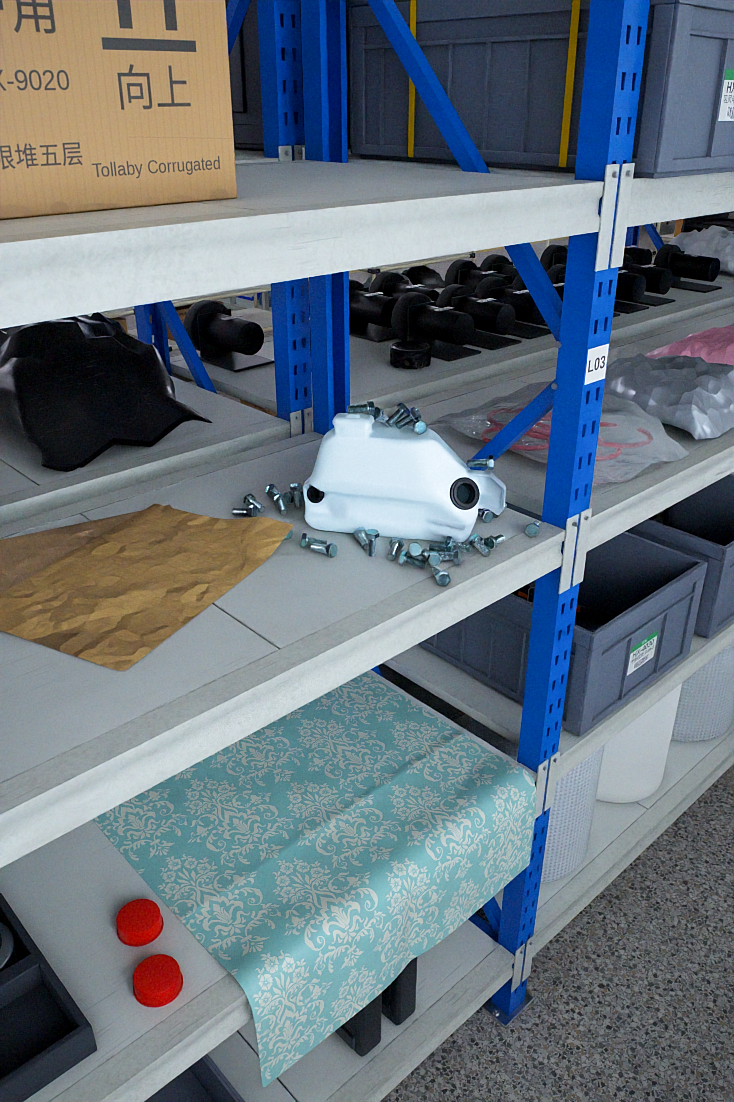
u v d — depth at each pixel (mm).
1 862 810
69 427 1540
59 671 991
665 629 1713
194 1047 1125
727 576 1848
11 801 806
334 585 1166
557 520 1320
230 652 1026
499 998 1854
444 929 1451
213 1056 1573
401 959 1392
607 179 1083
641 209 1168
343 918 1259
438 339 2204
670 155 1118
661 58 1062
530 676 1471
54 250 652
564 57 1163
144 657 1016
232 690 959
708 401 1683
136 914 1238
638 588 1881
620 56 1025
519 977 1807
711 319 2572
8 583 1169
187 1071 1533
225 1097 1423
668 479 1492
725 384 1727
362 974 1312
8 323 647
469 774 1530
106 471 1522
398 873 1330
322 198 898
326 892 1296
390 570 1203
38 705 935
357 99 1452
